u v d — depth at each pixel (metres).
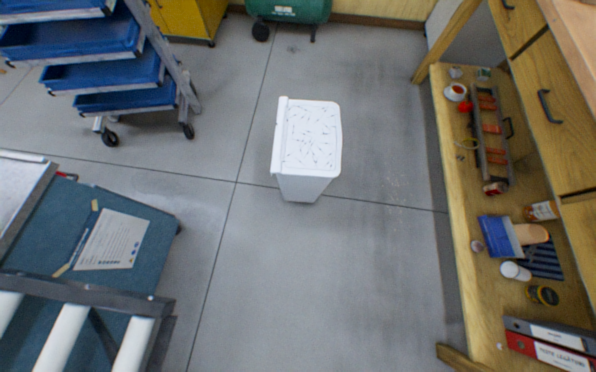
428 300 1.177
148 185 1.444
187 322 1.141
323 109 0.986
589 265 0.583
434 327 1.129
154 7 1.654
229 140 1.580
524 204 1.181
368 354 1.086
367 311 1.158
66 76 1.186
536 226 1.031
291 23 2.096
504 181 1.211
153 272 1.071
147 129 1.620
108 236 0.773
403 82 1.794
